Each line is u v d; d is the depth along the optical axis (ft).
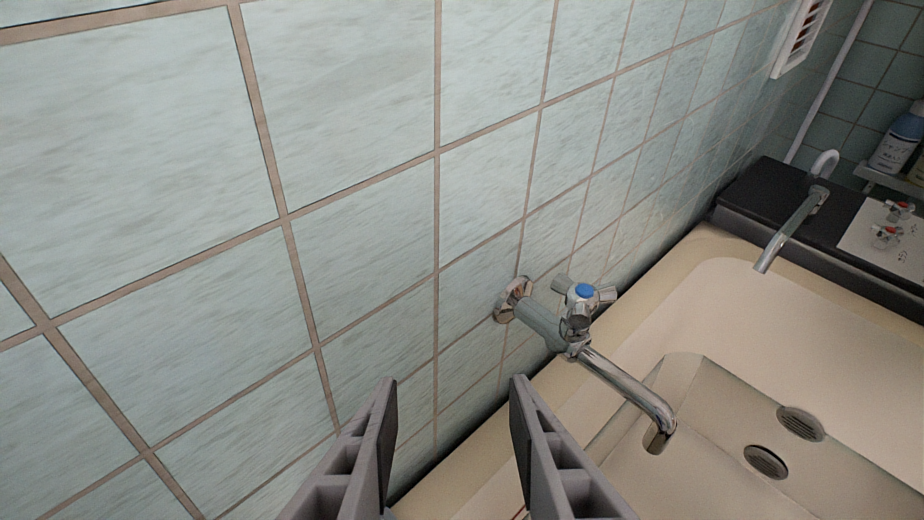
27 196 0.512
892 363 2.342
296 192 0.762
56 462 0.688
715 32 1.687
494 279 1.400
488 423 1.858
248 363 0.868
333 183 0.806
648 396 1.282
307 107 0.702
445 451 1.812
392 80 0.788
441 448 1.767
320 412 1.105
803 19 2.320
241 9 0.574
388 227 0.959
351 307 0.999
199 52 0.565
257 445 1.000
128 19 0.500
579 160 1.415
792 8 2.232
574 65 1.149
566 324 1.355
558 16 1.014
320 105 0.716
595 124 1.376
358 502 0.312
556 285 1.334
